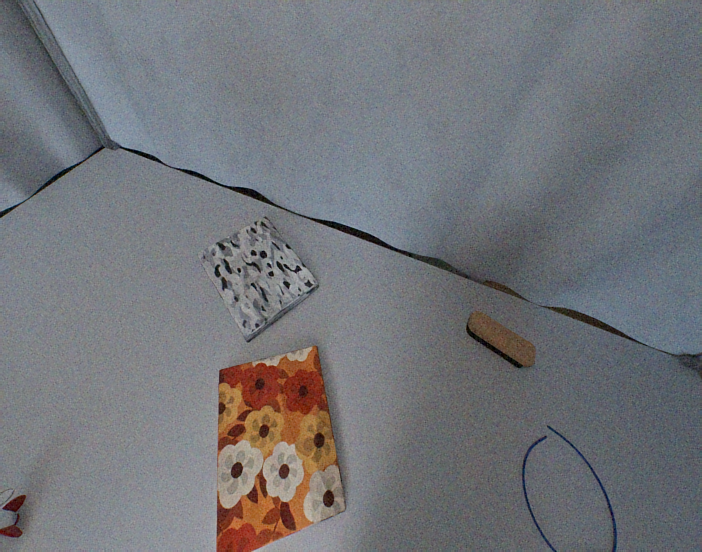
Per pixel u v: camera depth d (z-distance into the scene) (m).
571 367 0.608
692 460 0.530
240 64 0.551
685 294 0.560
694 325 0.587
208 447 0.447
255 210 0.755
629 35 0.347
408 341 0.594
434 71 0.446
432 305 0.654
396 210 0.661
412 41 0.433
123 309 0.556
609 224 0.507
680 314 0.586
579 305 0.682
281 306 0.570
